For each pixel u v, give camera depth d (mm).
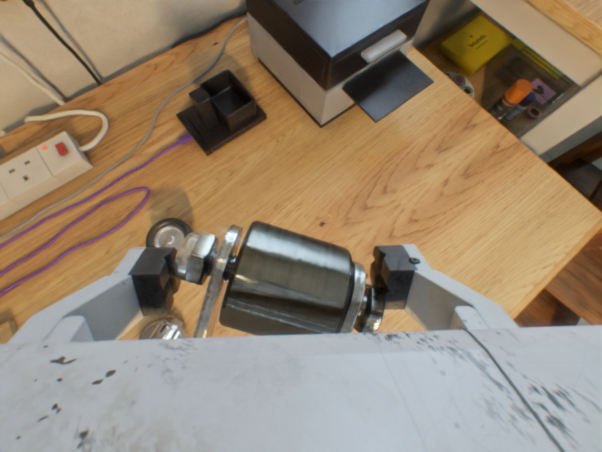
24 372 56
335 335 66
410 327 416
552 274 446
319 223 461
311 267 94
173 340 64
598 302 811
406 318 419
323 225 460
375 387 55
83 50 504
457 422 51
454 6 1260
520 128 1116
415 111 535
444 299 92
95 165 482
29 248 436
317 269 94
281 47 464
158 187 473
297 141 507
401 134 518
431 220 468
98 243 441
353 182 486
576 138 1407
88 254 436
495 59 1223
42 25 444
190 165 487
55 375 55
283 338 65
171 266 106
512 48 1246
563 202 485
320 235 455
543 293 1083
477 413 52
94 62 529
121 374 56
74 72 521
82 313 82
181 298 420
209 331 108
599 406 54
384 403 53
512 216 474
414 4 411
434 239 458
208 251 100
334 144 508
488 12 528
